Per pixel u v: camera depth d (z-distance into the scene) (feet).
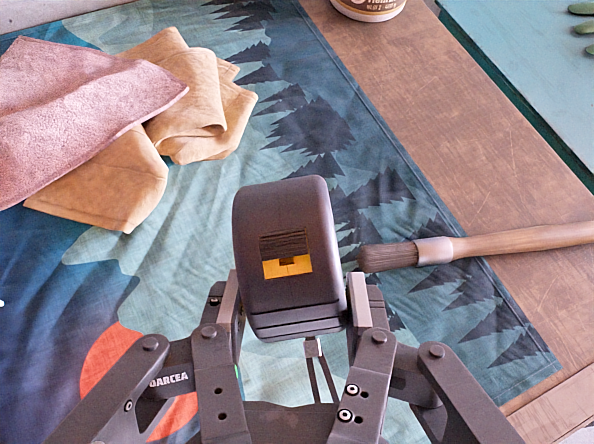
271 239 0.573
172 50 1.589
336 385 1.182
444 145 1.555
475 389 0.486
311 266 0.569
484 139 1.580
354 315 0.587
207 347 0.528
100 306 1.225
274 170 1.456
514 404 1.197
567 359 1.261
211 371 0.476
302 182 0.628
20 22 1.632
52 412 1.105
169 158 1.446
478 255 1.343
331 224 0.582
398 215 1.418
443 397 0.485
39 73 1.525
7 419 1.091
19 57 1.549
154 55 1.602
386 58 1.716
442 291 1.318
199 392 0.453
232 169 1.446
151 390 0.534
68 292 1.236
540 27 1.968
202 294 1.261
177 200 1.383
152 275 1.274
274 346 1.213
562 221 1.457
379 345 0.538
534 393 1.213
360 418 0.435
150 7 1.736
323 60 1.682
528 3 2.032
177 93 1.456
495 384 1.213
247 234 0.580
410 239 1.384
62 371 1.147
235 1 1.786
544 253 1.401
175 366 0.528
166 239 1.325
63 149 1.338
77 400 1.121
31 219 1.320
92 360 1.164
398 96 1.637
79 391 1.130
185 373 0.535
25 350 1.162
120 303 1.233
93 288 1.245
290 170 1.461
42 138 1.318
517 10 2.006
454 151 1.547
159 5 1.744
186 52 1.563
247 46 1.685
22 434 1.080
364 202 1.429
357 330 0.572
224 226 1.357
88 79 1.505
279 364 1.194
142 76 1.484
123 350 1.180
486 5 2.005
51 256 1.276
